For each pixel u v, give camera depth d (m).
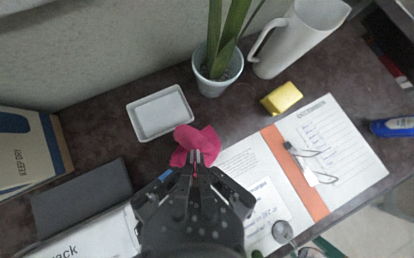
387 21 0.459
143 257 0.065
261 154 0.329
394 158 0.339
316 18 0.252
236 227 0.079
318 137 0.341
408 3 0.351
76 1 0.169
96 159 0.319
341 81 0.378
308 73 0.380
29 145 0.250
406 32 0.361
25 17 0.162
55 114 0.337
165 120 0.328
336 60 0.392
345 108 0.362
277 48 0.268
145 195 0.100
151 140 0.331
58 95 0.299
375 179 0.324
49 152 0.277
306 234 0.299
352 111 0.361
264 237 0.293
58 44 0.205
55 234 0.256
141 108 0.332
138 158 0.322
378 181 0.326
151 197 0.098
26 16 0.162
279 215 0.303
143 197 0.098
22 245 0.281
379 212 1.007
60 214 0.263
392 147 0.344
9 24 0.161
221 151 0.328
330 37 0.407
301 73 0.380
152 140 0.331
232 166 0.321
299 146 0.335
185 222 0.082
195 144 0.193
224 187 0.118
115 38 0.235
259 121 0.348
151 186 0.109
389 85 0.380
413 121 0.278
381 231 0.982
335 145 0.338
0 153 0.210
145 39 0.264
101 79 0.311
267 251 0.288
